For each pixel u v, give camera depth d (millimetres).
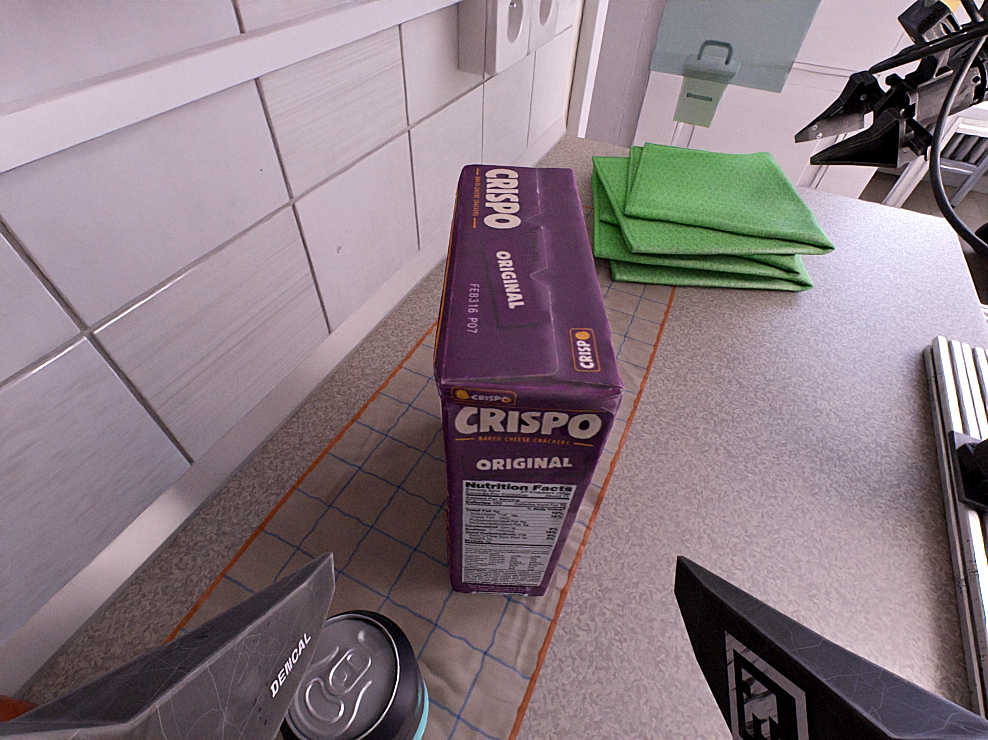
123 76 210
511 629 300
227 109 272
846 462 394
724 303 528
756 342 488
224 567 320
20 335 220
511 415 172
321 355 425
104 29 208
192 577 315
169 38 232
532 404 162
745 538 347
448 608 307
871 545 346
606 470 380
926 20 460
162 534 324
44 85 197
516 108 631
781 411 428
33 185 205
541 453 188
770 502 367
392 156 425
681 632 303
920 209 2564
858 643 303
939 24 460
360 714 186
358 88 359
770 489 374
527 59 609
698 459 391
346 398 420
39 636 273
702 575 104
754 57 1270
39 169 205
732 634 91
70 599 285
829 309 528
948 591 326
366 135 385
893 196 1533
